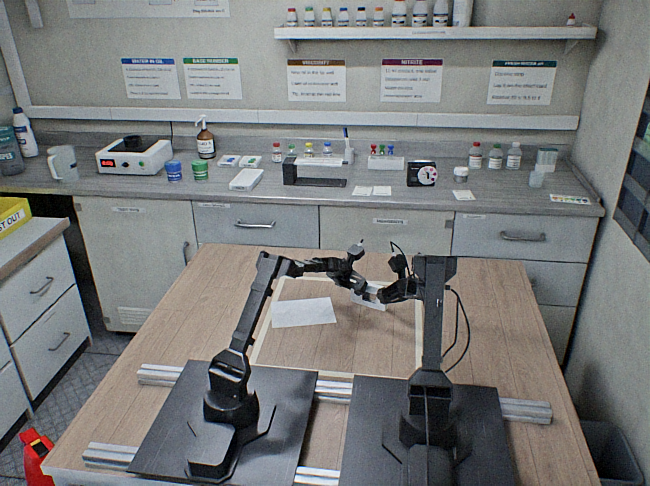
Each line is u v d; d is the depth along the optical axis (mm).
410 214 2238
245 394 1275
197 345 1645
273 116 2680
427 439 1087
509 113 2547
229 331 1704
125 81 2735
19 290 2207
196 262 2098
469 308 1793
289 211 2311
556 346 2448
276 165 2609
